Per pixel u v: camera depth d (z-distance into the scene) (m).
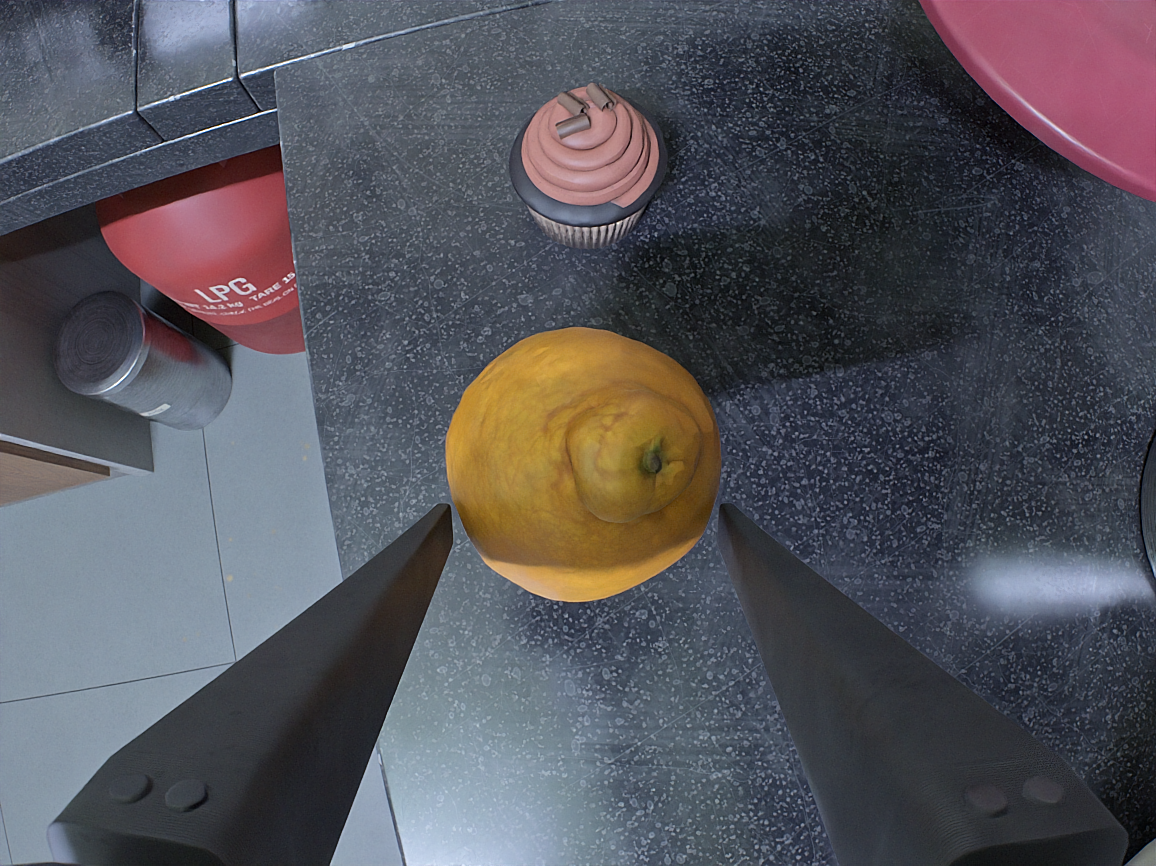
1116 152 0.205
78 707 1.070
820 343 0.293
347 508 0.284
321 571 1.109
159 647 1.089
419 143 0.317
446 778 0.261
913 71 0.320
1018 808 0.061
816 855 0.251
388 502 0.284
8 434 0.810
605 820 0.257
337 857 1.017
